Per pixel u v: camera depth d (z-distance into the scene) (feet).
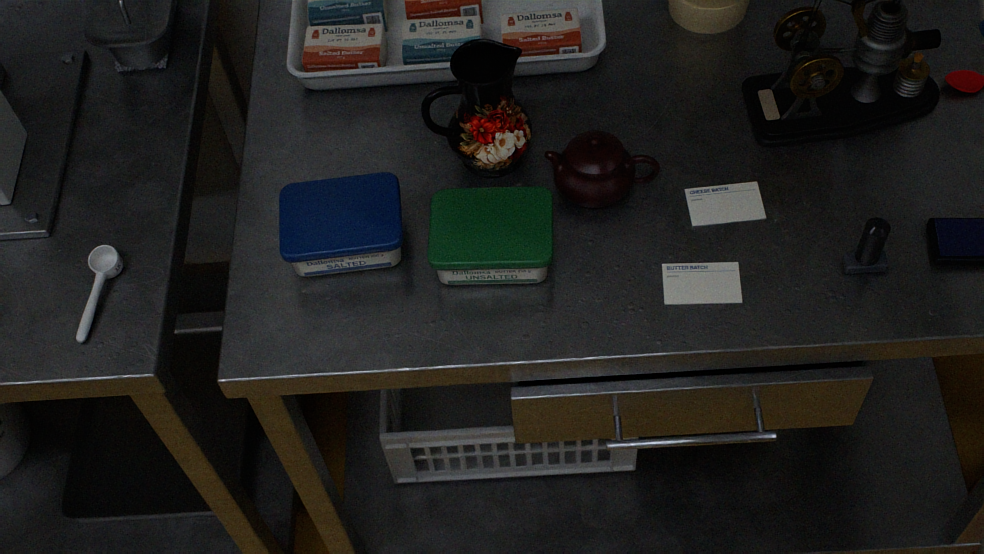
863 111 4.306
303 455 4.577
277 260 4.199
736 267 4.033
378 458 6.126
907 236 4.058
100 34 4.468
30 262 4.190
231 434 6.259
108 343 3.982
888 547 5.675
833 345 3.860
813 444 5.990
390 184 4.113
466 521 5.904
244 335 4.039
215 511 5.037
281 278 4.155
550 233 3.952
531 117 4.471
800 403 4.092
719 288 3.993
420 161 4.395
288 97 4.617
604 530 5.825
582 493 5.939
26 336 4.021
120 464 6.212
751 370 4.349
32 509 6.113
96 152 4.447
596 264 4.090
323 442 7.024
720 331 3.911
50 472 6.221
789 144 4.302
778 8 4.682
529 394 4.007
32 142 4.443
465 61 4.036
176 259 4.204
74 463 6.106
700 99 4.458
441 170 4.364
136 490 6.124
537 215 3.995
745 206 4.168
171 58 4.685
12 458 6.181
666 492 5.909
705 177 4.258
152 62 4.613
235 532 5.253
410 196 4.310
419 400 6.245
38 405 6.446
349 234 4.010
